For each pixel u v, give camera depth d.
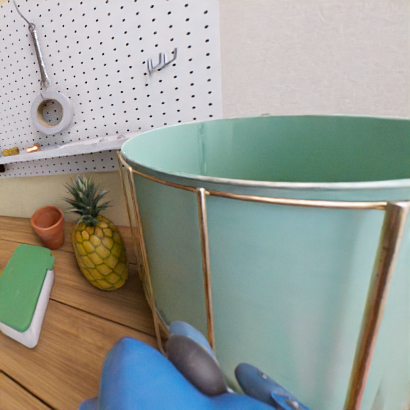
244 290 0.127
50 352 0.274
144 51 0.328
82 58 0.380
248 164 0.222
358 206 0.081
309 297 0.107
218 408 0.052
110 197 0.484
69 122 0.408
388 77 0.236
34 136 0.506
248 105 0.304
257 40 0.276
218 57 0.287
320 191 0.090
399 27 0.221
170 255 0.171
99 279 0.314
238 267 0.125
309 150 0.173
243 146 0.221
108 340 0.269
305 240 0.099
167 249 0.172
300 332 0.115
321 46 0.251
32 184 0.602
